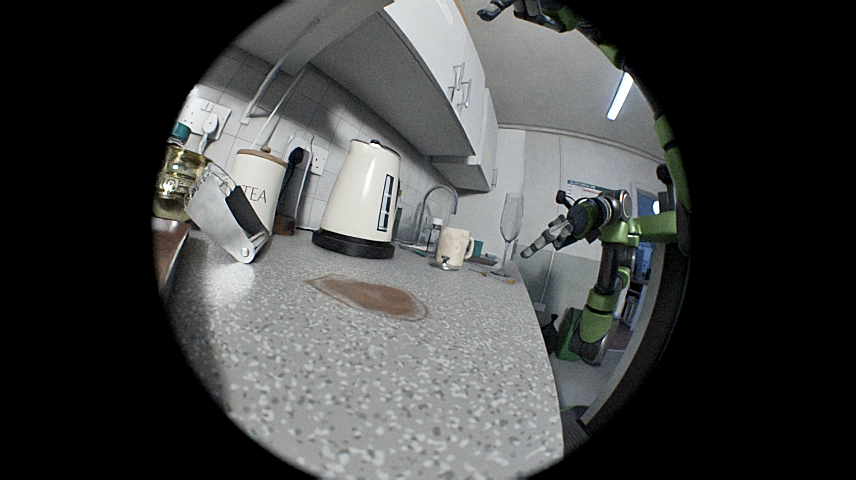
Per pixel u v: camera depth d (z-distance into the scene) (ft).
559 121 4.900
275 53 0.685
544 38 2.031
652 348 0.582
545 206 5.654
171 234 0.196
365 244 1.028
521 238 5.981
